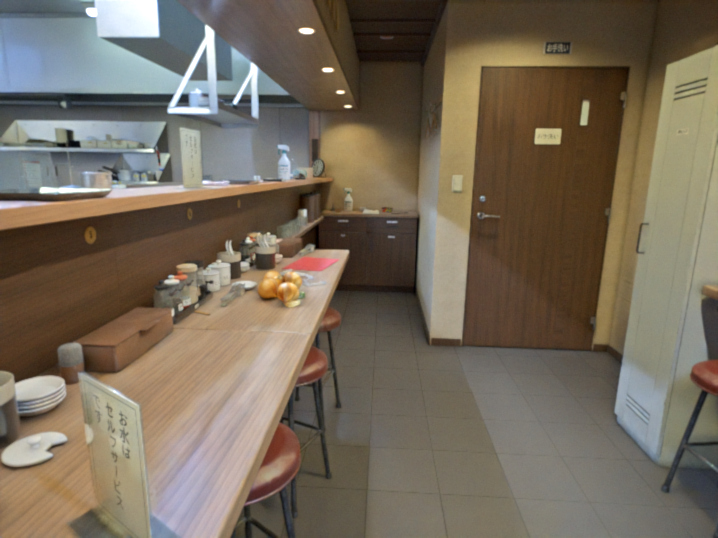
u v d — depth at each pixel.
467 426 2.343
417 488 1.876
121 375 0.947
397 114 4.900
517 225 3.215
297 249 2.366
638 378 2.189
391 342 3.486
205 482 0.627
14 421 0.708
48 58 4.257
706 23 2.427
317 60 2.737
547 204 3.172
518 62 2.992
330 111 4.934
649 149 2.917
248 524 1.398
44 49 4.242
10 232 0.860
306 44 2.396
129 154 5.223
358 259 4.839
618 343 3.228
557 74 2.990
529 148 3.099
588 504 1.801
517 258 3.265
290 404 1.668
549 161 3.110
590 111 3.024
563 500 1.821
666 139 2.024
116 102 5.074
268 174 5.179
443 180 3.183
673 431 2.004
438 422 2.376
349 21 3.472
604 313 3.317
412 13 3.341
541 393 2.712
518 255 3.260
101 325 1.150
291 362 1.026
